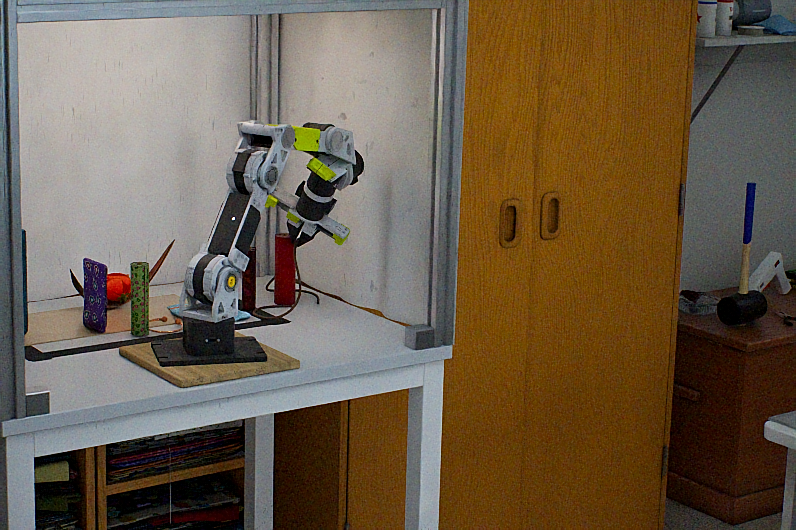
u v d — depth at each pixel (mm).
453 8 2958
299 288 3237
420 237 3163
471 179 3629
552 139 3759
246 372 2868
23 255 3036
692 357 4640
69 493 3557
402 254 3210
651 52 3882
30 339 3047
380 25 3193
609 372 4007
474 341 3723
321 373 2942
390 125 3205
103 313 3078
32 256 3296
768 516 4649
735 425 4540
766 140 5085
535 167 3718
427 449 3125
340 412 3567
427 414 3108
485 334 3736
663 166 3976
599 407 4011
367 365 2995
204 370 2855
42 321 3165
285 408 2926
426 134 3113
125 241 3420
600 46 3787
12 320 2600
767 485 4641
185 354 2910
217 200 3511
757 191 5106
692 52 3960
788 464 3070
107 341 3059
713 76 4900
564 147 3784
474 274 3686
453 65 2979
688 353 4650
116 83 3338
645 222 3978
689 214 4955
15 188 2552
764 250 5177
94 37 3293
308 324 3206
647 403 4104
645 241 3991
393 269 3232
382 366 3014
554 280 3846
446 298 3071
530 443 3903
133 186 3400
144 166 3400
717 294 4958
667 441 4174
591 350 3958
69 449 2703
